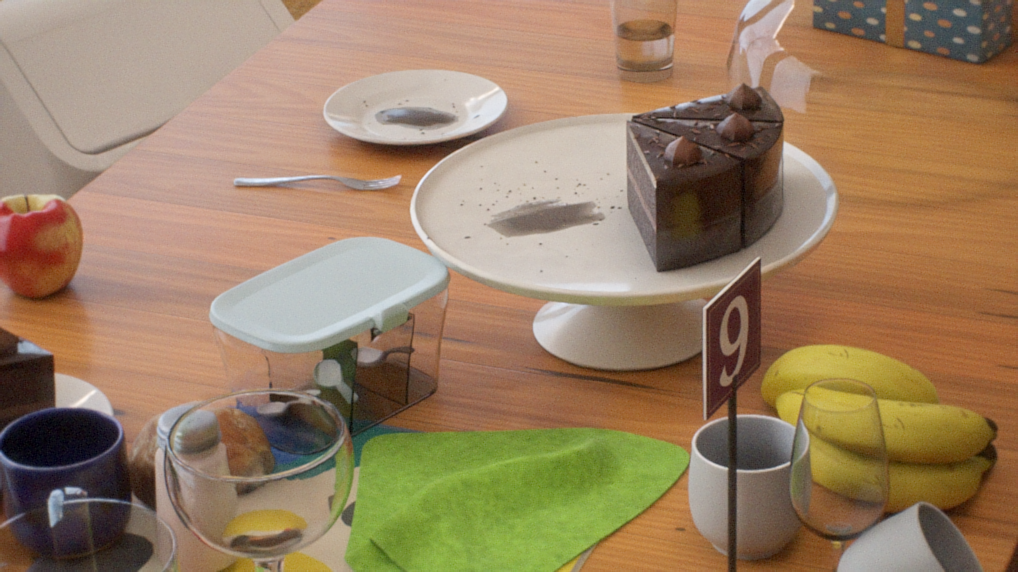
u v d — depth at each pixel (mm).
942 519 1600
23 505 1701
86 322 2038
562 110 2385
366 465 1817
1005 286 2031
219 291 2078
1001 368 1912
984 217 2145
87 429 1761
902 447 1697
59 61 2617
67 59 2623
